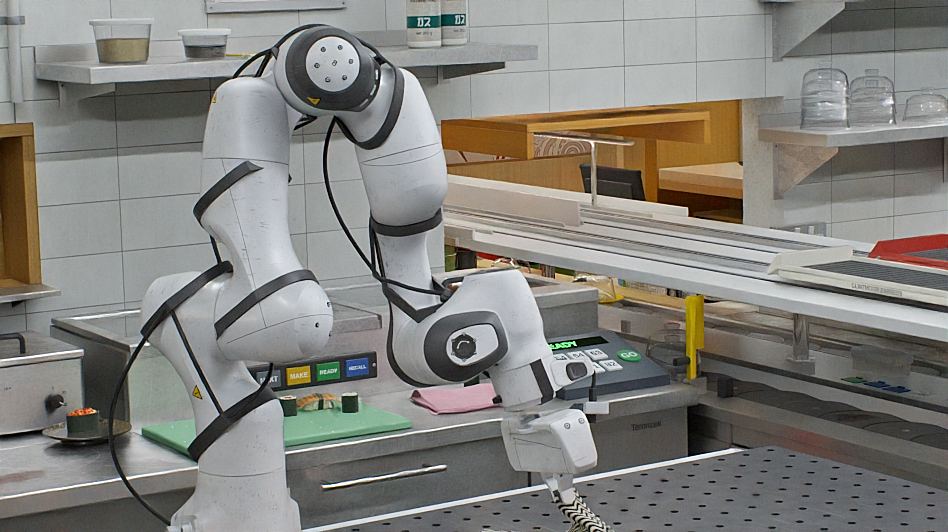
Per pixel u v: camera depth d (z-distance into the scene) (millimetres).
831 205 5080
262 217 2654
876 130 4807
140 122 4120
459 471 3735
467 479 3746
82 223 4079
